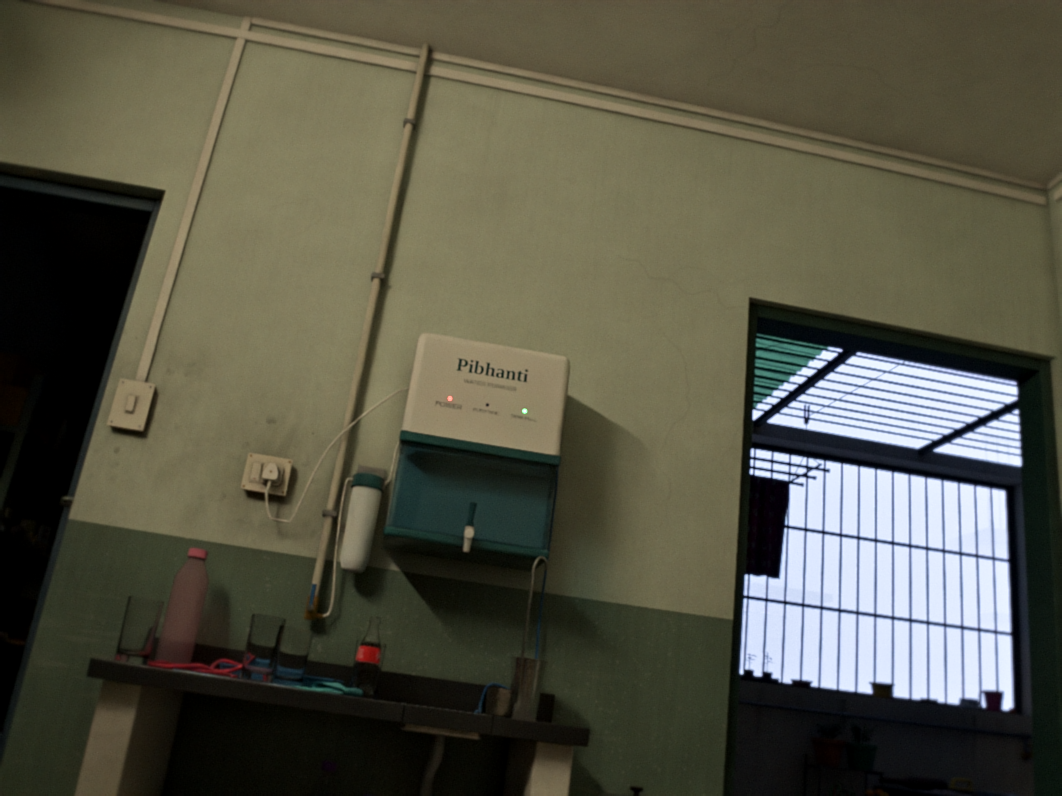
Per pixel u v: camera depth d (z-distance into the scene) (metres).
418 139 2.635
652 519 2.378
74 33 2.581
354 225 2.517
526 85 2.737
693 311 2.590
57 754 1.994
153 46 2.605
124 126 2.509
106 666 1.660
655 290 2.593
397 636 2.189
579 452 2.406
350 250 2.492
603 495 2.378
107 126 2.502
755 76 2.654
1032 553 2.638
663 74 2.699
